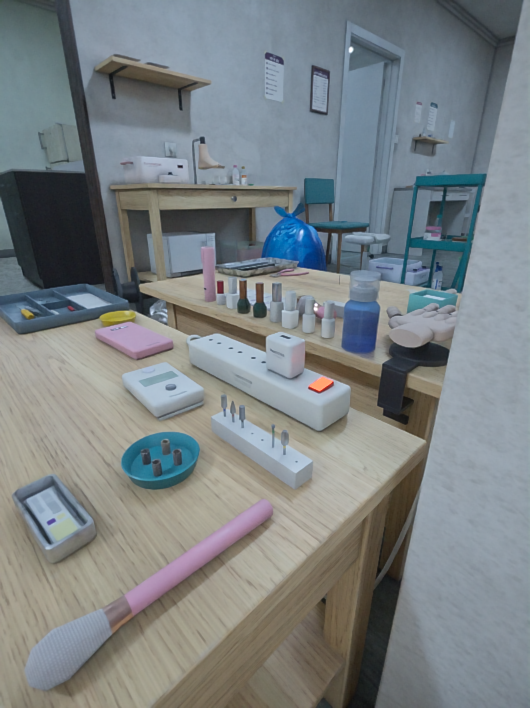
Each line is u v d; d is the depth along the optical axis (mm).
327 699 529
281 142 3144
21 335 654
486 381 225
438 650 313
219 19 2485
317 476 320
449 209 5244
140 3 2143
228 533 249
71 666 178
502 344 213
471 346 226
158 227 2098
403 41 3885
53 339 635
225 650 208
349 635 447
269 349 414
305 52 3052
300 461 311
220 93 2639
